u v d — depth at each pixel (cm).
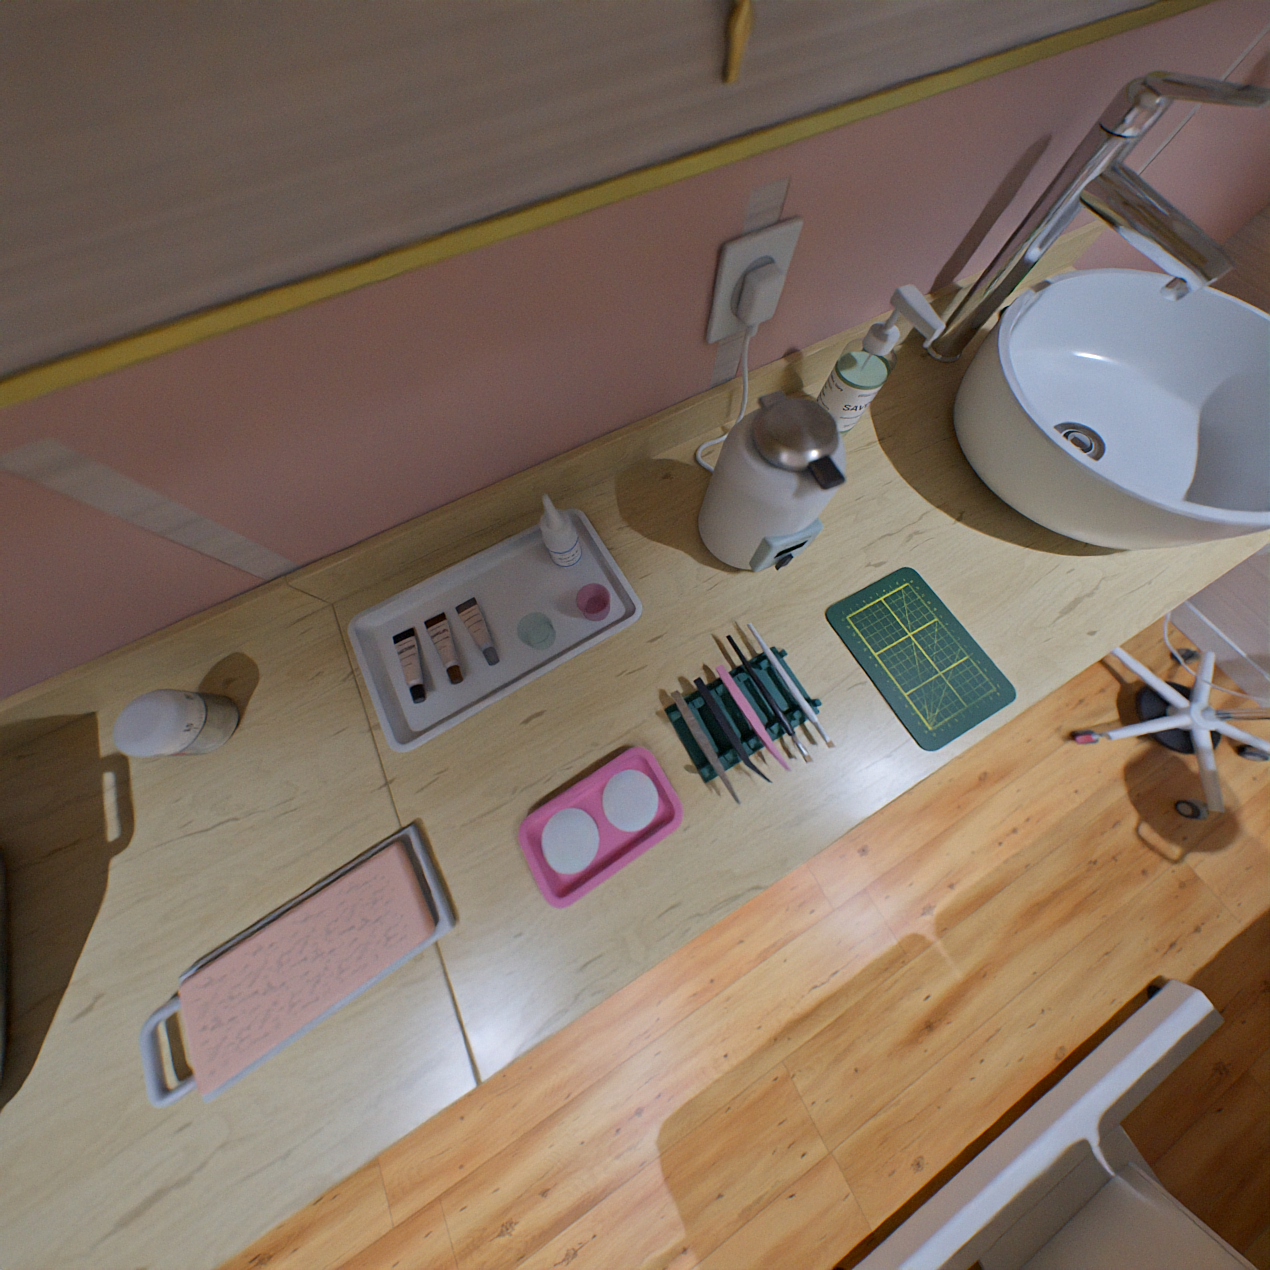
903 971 101.4
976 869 108.8
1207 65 42.3
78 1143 30.0
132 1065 31.5
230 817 37.4
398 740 38.1
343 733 39.9
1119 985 100.1
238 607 38.3
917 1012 98.6
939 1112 92.5
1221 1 36.4
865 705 40.4
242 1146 29.9
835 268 40.8
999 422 41.3
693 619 43.7
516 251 26.0
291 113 17.6
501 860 36.0
